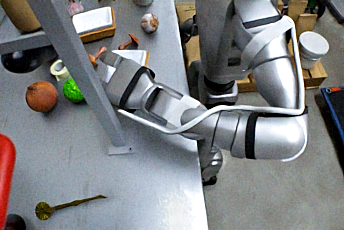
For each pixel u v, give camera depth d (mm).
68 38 230
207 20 446
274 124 318
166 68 580
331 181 1281
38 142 502
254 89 1571
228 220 1228
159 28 652
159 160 472
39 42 228
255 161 1376
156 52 607
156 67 583
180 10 1488
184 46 811
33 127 522
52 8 196
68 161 478
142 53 548
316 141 1409
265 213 1230
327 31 1886
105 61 452
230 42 459
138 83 397
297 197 1256
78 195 444
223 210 1255
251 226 1203
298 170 1330
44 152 490
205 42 507
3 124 530
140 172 462
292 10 1543
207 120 345
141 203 433
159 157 475
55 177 462
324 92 1424
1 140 159
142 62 528
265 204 1253
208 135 346
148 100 406
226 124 338
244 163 1375
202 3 451
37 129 518
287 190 1280
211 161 988
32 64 489
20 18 621
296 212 1217
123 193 443
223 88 685
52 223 418
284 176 1320
